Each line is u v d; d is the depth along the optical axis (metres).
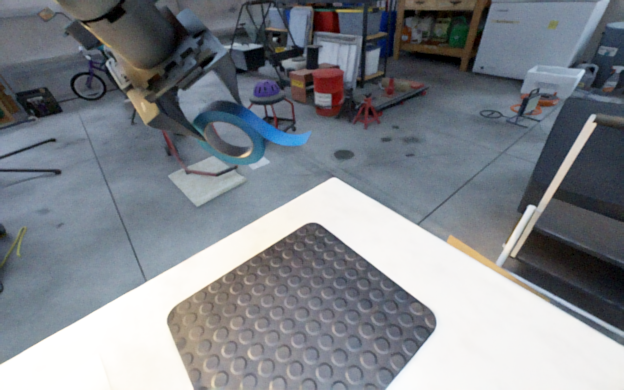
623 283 0.970
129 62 0.260
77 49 3.846
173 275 0.509
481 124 2.490
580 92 2.809
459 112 2.725
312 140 2.467
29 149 2.759
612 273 1.002
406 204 1.713
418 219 1.603
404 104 2.980
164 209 1.845
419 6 3.849
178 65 0.266
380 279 0.468
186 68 0.263
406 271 0.480
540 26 2.945
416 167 2.022
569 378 0.344
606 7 2.947
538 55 3.056
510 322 0.400
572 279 0.994
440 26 4.073
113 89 4.262
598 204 1.017
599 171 1.123
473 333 0.392
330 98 2.743
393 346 0.383
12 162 2.558
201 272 0.510
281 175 2.063
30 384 0.383
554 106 2.681
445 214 1.619
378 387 0.347
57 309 1.309
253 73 4.445
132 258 1.524
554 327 0.391
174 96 2.626
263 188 1.951
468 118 2.605
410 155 2.156
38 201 2.028
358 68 3.471
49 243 1.668
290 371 0.368
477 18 3.396
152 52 0.252
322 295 0.453
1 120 3.400
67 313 1.288
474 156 2.084
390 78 2.830
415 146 2.260
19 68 3.592
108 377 0.382
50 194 2.090
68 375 0.387
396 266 0.490
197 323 0.430
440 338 0.390
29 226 1.809
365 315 0.421
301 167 2.130
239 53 3.974
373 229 0.564
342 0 3.143
